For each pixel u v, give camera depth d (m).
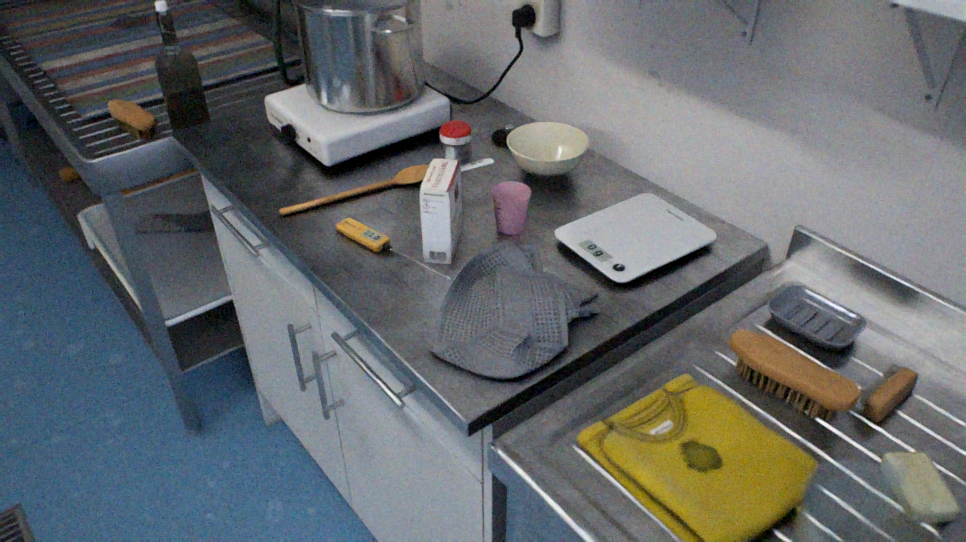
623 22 1.351
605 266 1.207
